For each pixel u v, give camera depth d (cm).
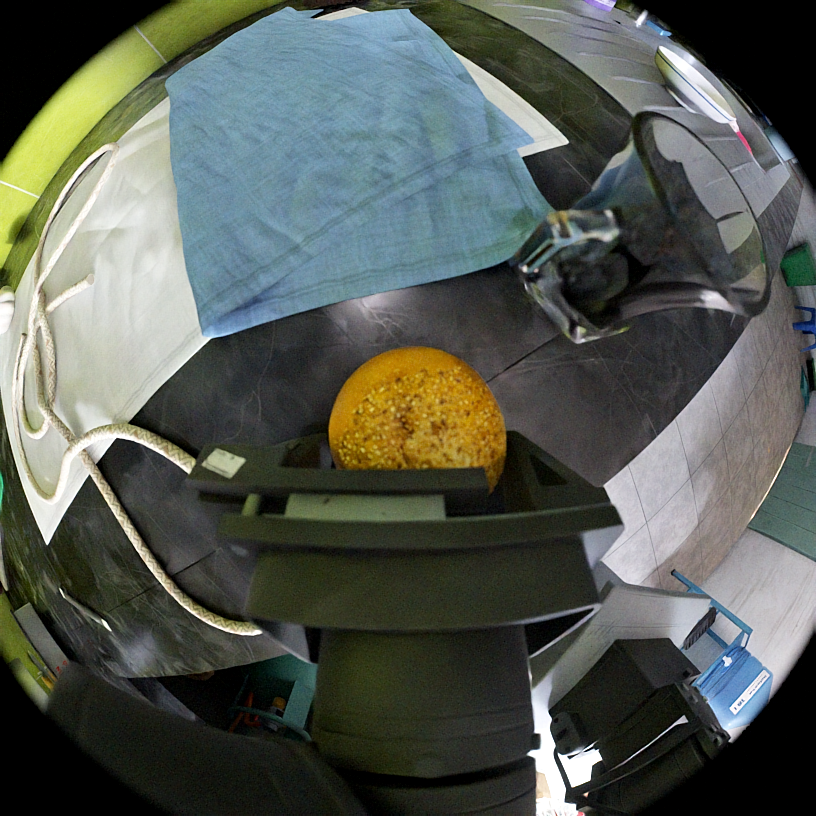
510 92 13.4
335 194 14.1
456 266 14.3
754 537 88.4
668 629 16.7
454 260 14.4
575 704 15.5
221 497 9.1
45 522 16.4
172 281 14.7
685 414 96.1
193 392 15.2
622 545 100.3
